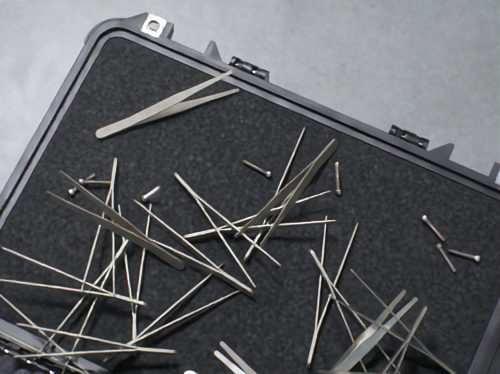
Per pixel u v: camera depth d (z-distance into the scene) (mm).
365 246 1189
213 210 1178
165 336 1164
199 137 1224
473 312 1168
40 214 1201
